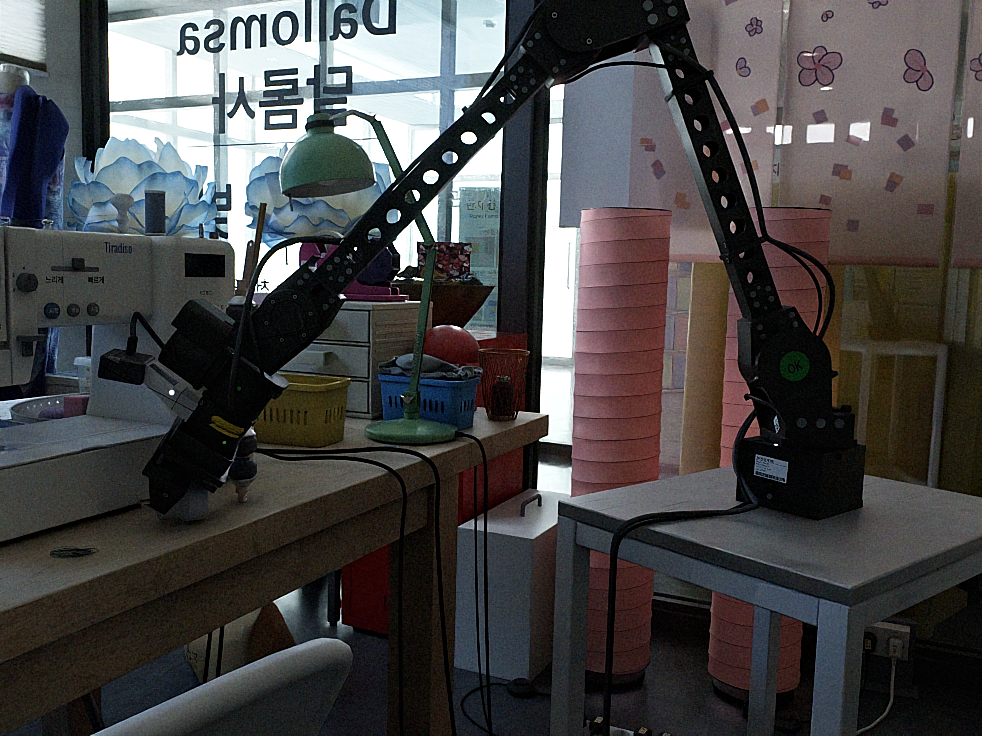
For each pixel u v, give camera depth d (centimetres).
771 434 92.9
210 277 109.2
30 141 286.4
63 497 88.1
